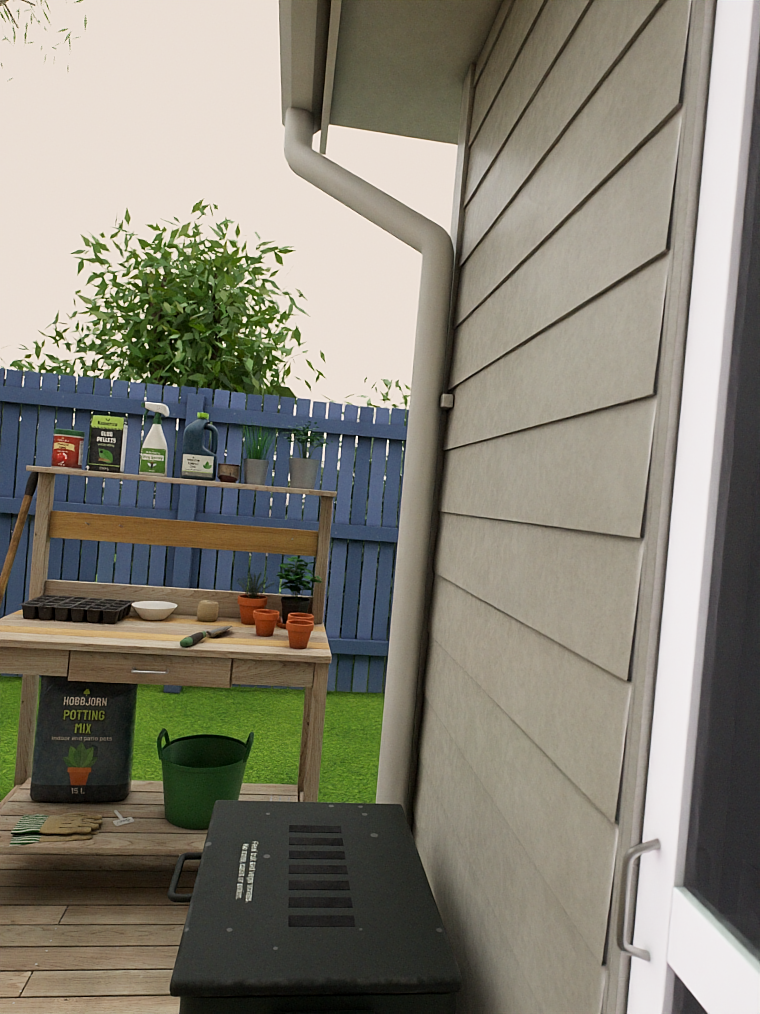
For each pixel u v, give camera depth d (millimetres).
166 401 4269
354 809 1343
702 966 551
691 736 599
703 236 635
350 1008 872
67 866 2267
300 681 2068
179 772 2138
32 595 2403
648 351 693
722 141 617
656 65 729
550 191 1026
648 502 674
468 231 1544
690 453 626
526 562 998
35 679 2416
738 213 594
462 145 1633
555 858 812
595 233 851
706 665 599
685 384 644
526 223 1127
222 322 5234
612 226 803
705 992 545
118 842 2049
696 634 597
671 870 603
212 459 2419
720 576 599
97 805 2267
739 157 593
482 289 1371
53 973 1778
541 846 855
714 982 535
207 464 2411
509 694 1017
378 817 1318
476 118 1554
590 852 731
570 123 972
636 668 671
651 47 746
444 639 1443
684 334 652
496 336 1246
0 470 4146
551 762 856
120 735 2291
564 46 1022
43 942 1892
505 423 1145
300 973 873
